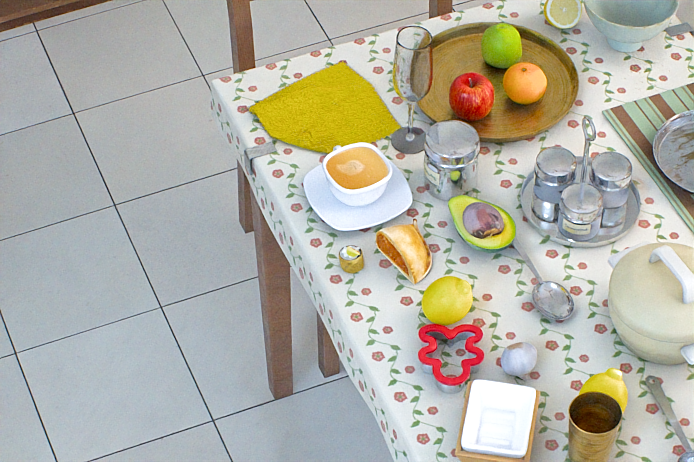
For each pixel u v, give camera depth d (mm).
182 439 3406
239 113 2870
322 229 2709
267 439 3404
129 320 3593
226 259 3693
